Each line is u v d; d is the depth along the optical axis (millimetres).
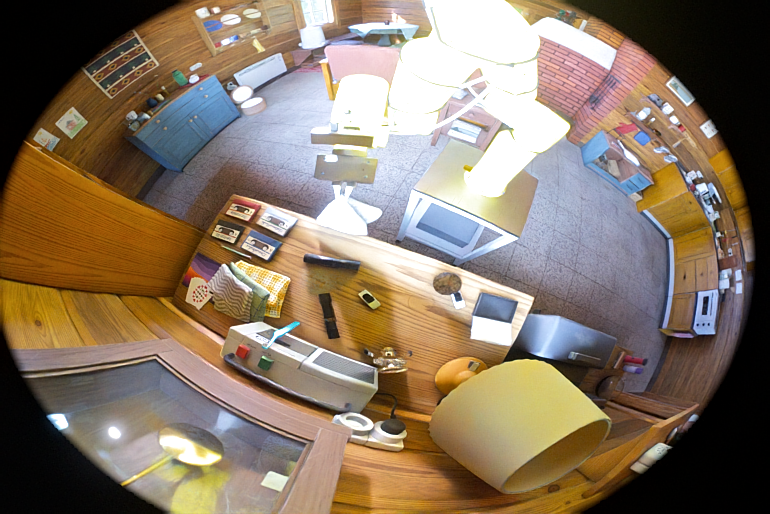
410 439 312
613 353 696
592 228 1447
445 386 457
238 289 499
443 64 163
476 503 93
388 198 1501
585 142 1553
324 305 505
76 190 154
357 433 270
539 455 150
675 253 1173
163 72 677
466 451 161
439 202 727
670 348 952
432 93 251
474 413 205
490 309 519
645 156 1053
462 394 254
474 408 214
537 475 99
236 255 562
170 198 1571
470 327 513
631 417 330
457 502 102
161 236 450
